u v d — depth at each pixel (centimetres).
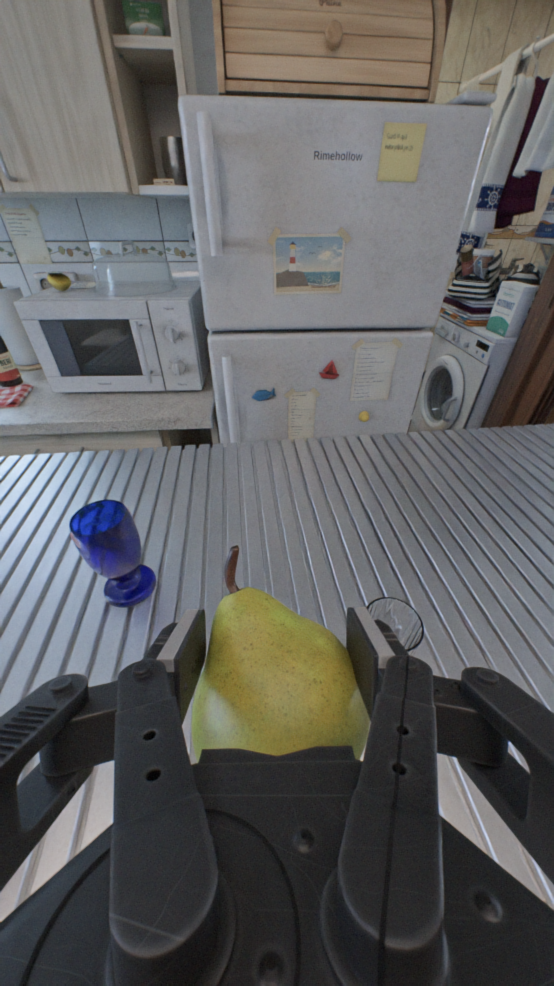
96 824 32.1
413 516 65.4
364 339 81.6
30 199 105.8
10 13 65.5
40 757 8.2
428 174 63.3
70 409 97.0
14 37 67.4
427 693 8.3
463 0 163.6
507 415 166.8
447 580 54.0
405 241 69.7
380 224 67.6
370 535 61.4
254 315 76.2
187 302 89.1
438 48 55.7
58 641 45.8
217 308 74.6
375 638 11.0
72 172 80.6
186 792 5.3
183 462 78.8
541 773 6.6
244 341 79.5
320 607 50.6
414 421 246.8
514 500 69.3
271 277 71.8
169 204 109.6
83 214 109.3
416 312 78.7
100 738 8.4
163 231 113.9
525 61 144.1
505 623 48.4
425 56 56.8
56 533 61.2
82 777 8.4
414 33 55.7
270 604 13.4
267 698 10.9
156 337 94.1
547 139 129.3
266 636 12.3
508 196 163.4
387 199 65.2
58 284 93.8
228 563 14.1
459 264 177.2
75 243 113.7
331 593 52.0
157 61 78.2
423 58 56.9
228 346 79.9
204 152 54.7
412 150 60.9
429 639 46.6
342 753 6.8
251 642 12.2
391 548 59.1
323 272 71.9
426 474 76.4
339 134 58.9
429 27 55.7
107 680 42.1
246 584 54.6
